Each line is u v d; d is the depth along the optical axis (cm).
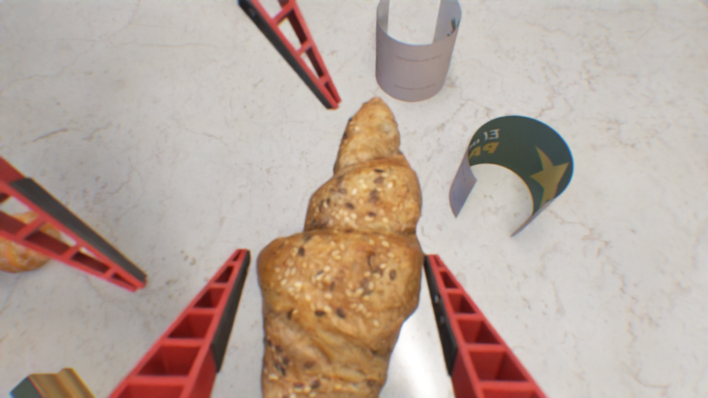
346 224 14.4
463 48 48.5
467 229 39.1
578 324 35.2
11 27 53.3
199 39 50.9
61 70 49.8
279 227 40.1
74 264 12.0
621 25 48.9
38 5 54.8
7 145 45.6
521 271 37.3
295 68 13.8
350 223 14.4
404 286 14.1
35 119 46.9
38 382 31.4
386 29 44.9
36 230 12.0
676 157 41.3
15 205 42.4
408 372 34.2
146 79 48.6
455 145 43.0
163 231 40.4
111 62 50.0
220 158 43.6
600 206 39.5
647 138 42.4
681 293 35.9
